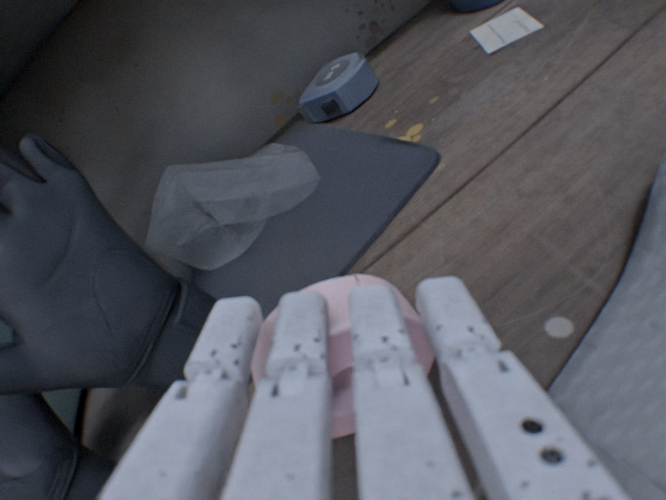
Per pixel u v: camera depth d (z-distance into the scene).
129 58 0.335
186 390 0.071
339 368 0.116
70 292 0.176
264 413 0.060
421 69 0.306
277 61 0.391
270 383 0.069
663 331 0.093
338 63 0.337
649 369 0.090
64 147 0.358
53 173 0.181
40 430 0.186
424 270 0.182
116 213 0.424
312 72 0.411
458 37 0.302
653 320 0.097
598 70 0.179
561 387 0.105
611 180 0.142
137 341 0.196
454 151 0.218
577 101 0.178
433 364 0.150
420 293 0.098
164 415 0.060
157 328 0.208
